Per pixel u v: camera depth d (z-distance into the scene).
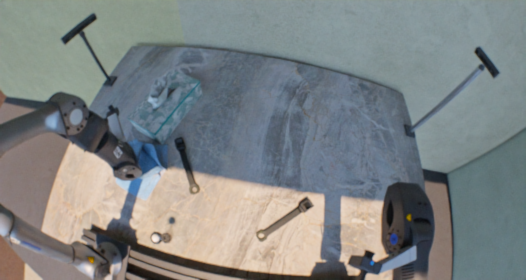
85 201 0.510
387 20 0.617
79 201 0.504
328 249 0.546
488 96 0.708
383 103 0.853
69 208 0.484
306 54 0.880
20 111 1.491
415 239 0.225
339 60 0.871
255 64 0.860
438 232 1.437
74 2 0.581
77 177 0.539
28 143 1.338
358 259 0.210
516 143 0.817
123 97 0.713
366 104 0.831
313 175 0.652
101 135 0.309
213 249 0.516
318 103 0.795
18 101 1.554
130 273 0.413
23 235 0.138
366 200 0.629
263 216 0.576
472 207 1.264
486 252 0.905
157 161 0.567
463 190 1.445
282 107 0.763
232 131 0.693
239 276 0.481
